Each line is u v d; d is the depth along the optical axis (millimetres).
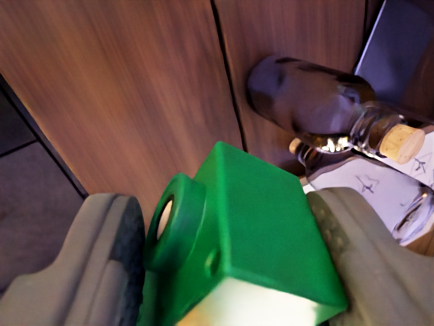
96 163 162
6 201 1076
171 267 57
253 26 157
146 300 71
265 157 214
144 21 134
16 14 113
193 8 140
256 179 63
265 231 50
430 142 278
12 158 1006
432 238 496
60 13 119
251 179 62
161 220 67
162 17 136
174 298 53
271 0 154
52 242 1256
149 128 164
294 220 58
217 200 52
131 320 57
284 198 63
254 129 196
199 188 61
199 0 139
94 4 122
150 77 149
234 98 179
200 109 171
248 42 161
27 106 133
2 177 1024
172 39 144
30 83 128
